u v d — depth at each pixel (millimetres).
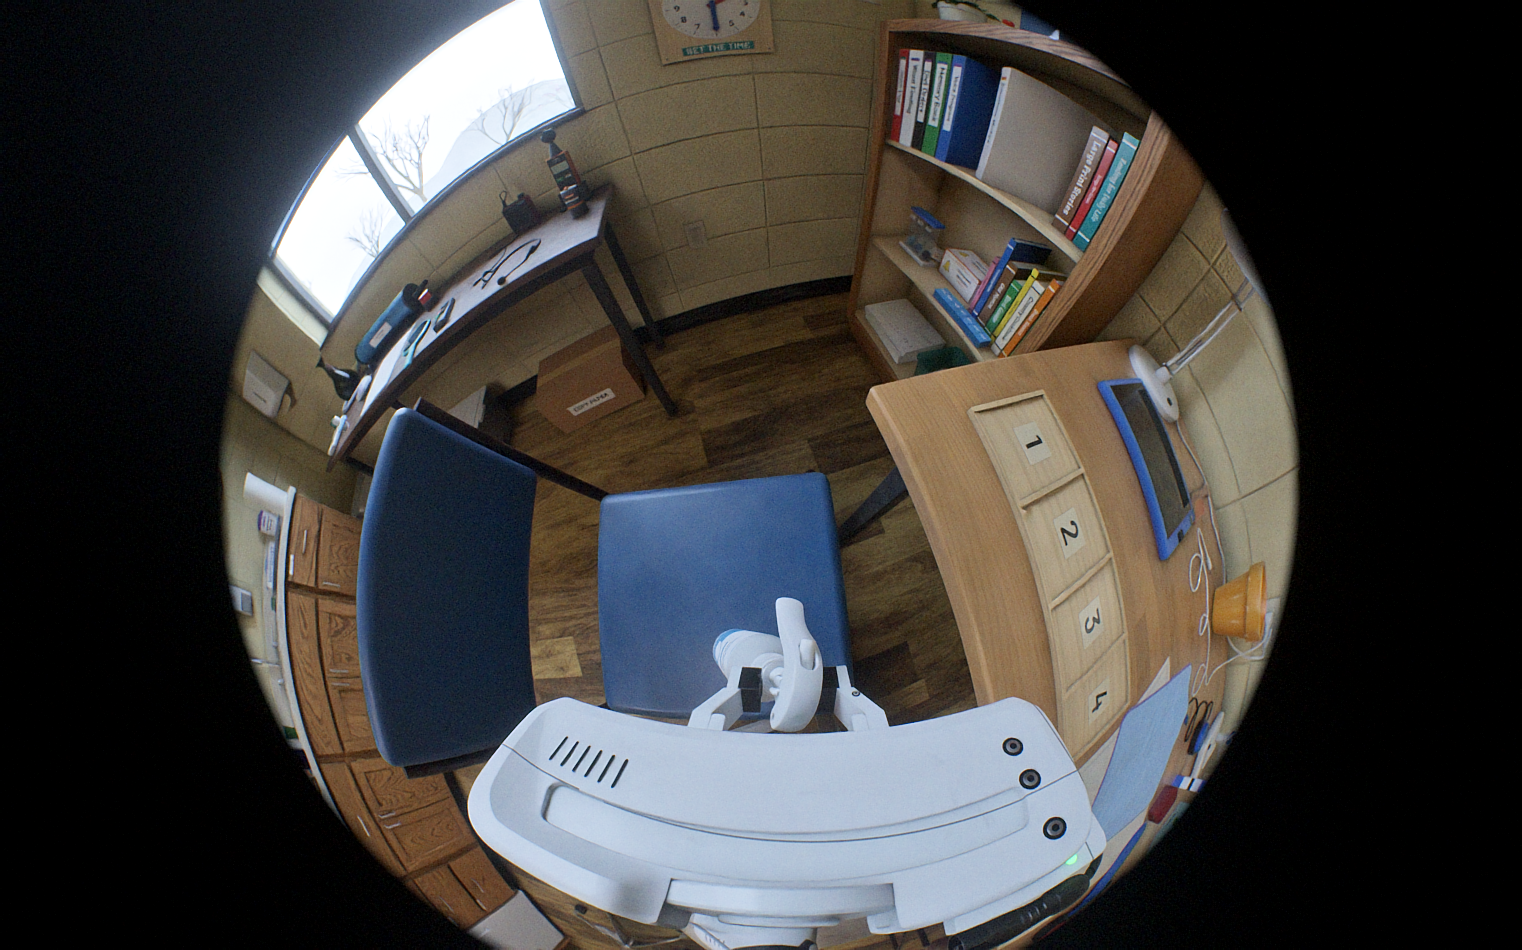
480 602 267
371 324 464
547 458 1146
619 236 800
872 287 1034
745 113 497
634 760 67
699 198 763
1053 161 192
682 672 443
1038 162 217
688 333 1305
